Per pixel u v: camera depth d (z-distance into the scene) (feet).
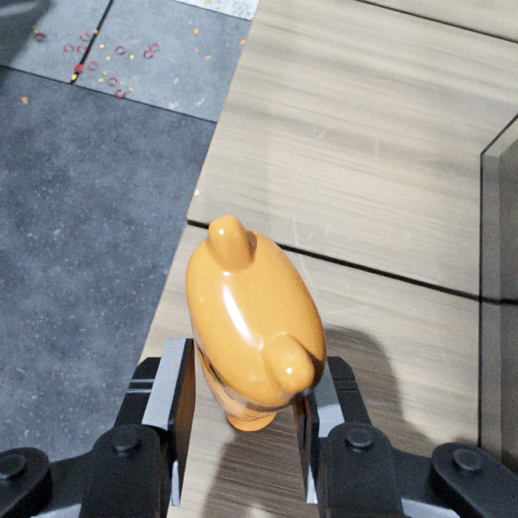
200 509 0.533
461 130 0.735
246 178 0.674
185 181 3.501
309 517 0.540
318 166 0.691
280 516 0.538
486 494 0.264
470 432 0.587
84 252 3.256
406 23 0.796
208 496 0.538
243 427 0.548
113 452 0.287
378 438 0.303
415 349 0.615
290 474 0.553
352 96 0.737
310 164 0.691
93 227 3.321
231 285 0.269
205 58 3.879
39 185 3.387
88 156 3.497
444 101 0.750
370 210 0.675
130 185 3.451
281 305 0.268
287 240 0.649
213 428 0.562
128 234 3.327
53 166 3.445
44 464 0.277
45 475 0.271
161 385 0.356
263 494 0.543
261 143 0.695
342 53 0.763
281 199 0.668
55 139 3.518
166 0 4.040
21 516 0.258
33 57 3.733
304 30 0.772
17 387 2.937
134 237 3.324
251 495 0.542
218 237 0.263
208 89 3.783
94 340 3.071
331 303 0.625
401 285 0.642
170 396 0.344
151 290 3.212
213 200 0.658
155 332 0.592
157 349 0.585
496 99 0.761
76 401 2.942
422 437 0.580
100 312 3.133
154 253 3.299
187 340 0.417
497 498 0.262
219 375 0.283
